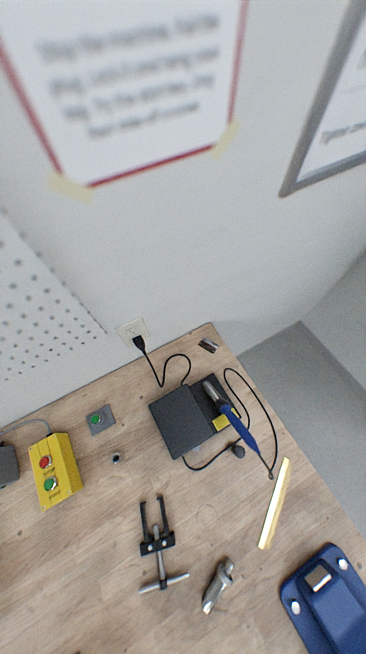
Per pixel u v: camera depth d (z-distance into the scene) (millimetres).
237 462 531
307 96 267
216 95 219
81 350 473
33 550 466
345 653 340
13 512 496
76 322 356
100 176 225
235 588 435
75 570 451
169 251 364
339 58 239
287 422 1399
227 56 199
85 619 421
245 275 576
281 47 214
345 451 1321
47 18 140
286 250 578
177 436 480
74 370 529
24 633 414
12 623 420
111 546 467
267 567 448
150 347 647
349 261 983
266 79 230
